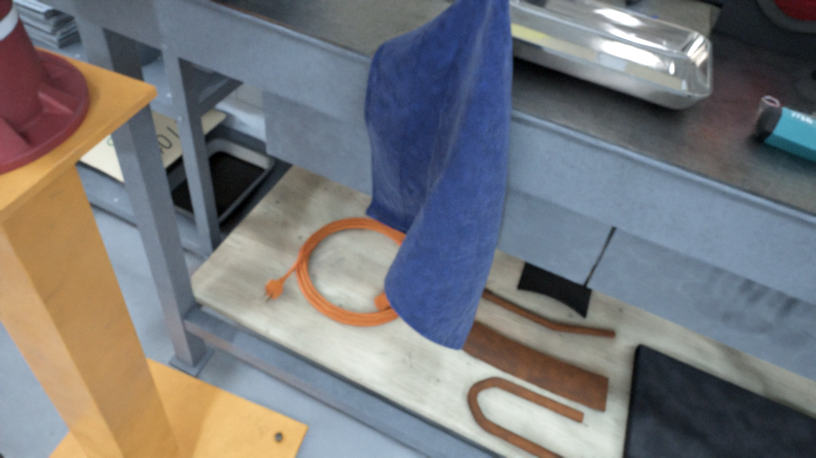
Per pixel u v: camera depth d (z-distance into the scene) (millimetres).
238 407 1240
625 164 505
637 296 683
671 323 1316
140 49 1209
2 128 467
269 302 1214
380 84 547
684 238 524
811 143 498
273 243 1333
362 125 606
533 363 1176
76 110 518
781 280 508
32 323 646
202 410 1225
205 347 1318
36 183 465
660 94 512
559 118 508
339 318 1198
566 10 628
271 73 616
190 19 619
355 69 566
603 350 1237
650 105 545
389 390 1105
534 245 703
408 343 1186
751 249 502
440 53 500
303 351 1145
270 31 583
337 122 718
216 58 637
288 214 1406
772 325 628
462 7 476
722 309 643
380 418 1083
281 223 1382
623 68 569
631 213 532
